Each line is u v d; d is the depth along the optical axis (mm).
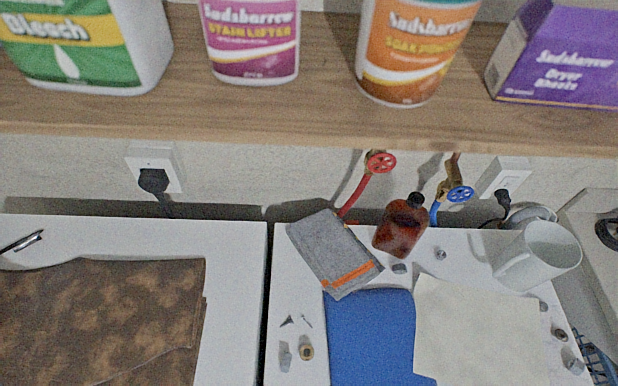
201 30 477
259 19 346
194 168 839
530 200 950
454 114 407
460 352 701
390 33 340
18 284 707
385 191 916
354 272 764
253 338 695
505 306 762
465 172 850
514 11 529
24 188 908
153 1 371
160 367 647
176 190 816
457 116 405
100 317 680
